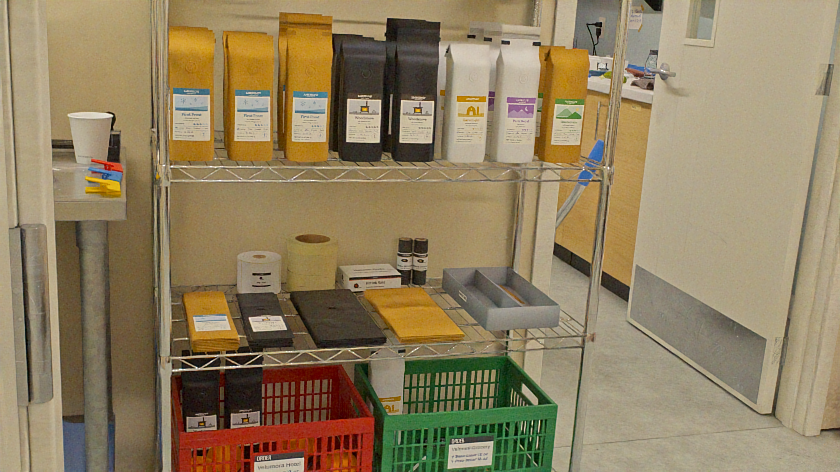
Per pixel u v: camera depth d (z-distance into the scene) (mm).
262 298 2033
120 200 1553
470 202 2322
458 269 2245
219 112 2089
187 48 1656
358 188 2228
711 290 3183
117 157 1909
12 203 443
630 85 3909
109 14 1972
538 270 2410
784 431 2848
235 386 2085
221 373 2152
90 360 1648
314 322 1914
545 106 1910
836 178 2672
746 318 3000
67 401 2155
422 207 2288
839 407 2850
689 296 3311
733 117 3051
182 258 2148
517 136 1872
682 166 3345
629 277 3874
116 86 2012
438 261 2337
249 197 2157
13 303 449
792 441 2783
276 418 2318
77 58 1975
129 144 2050
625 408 2943
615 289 4107
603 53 5433
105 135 1821
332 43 1871
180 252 2143
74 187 1614
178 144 1688
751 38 2955
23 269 449
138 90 2027
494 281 2281
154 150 1790
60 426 518
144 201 2091
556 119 1892
